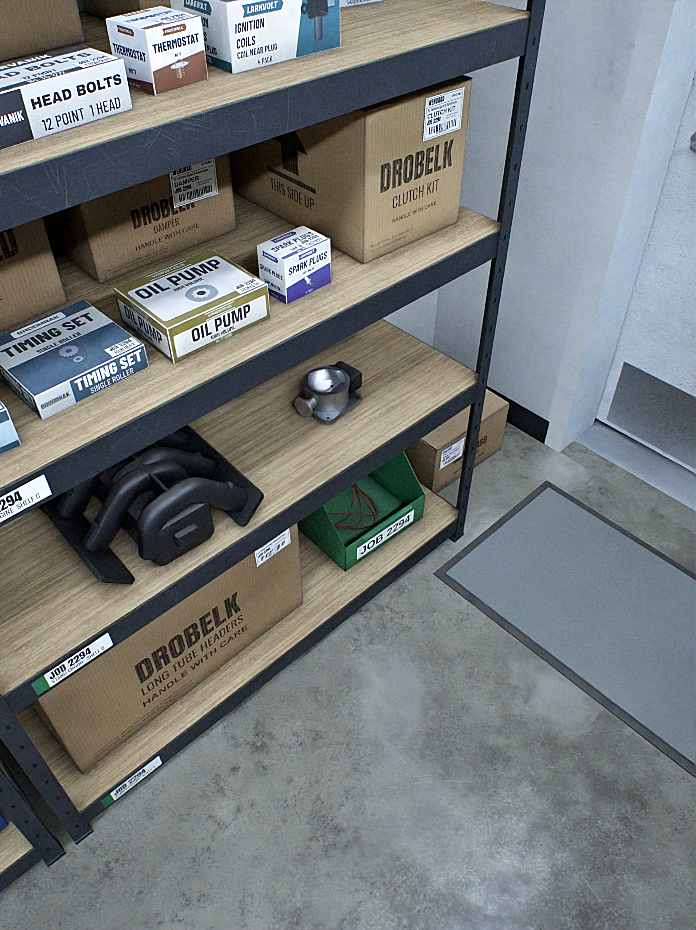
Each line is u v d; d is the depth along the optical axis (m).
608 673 1.911
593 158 1.907
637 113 1.766
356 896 1.547
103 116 0.919
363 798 1.695
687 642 1.974
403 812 1.671
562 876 1.571
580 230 2.040
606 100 1.806
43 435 1.094
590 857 1.598
